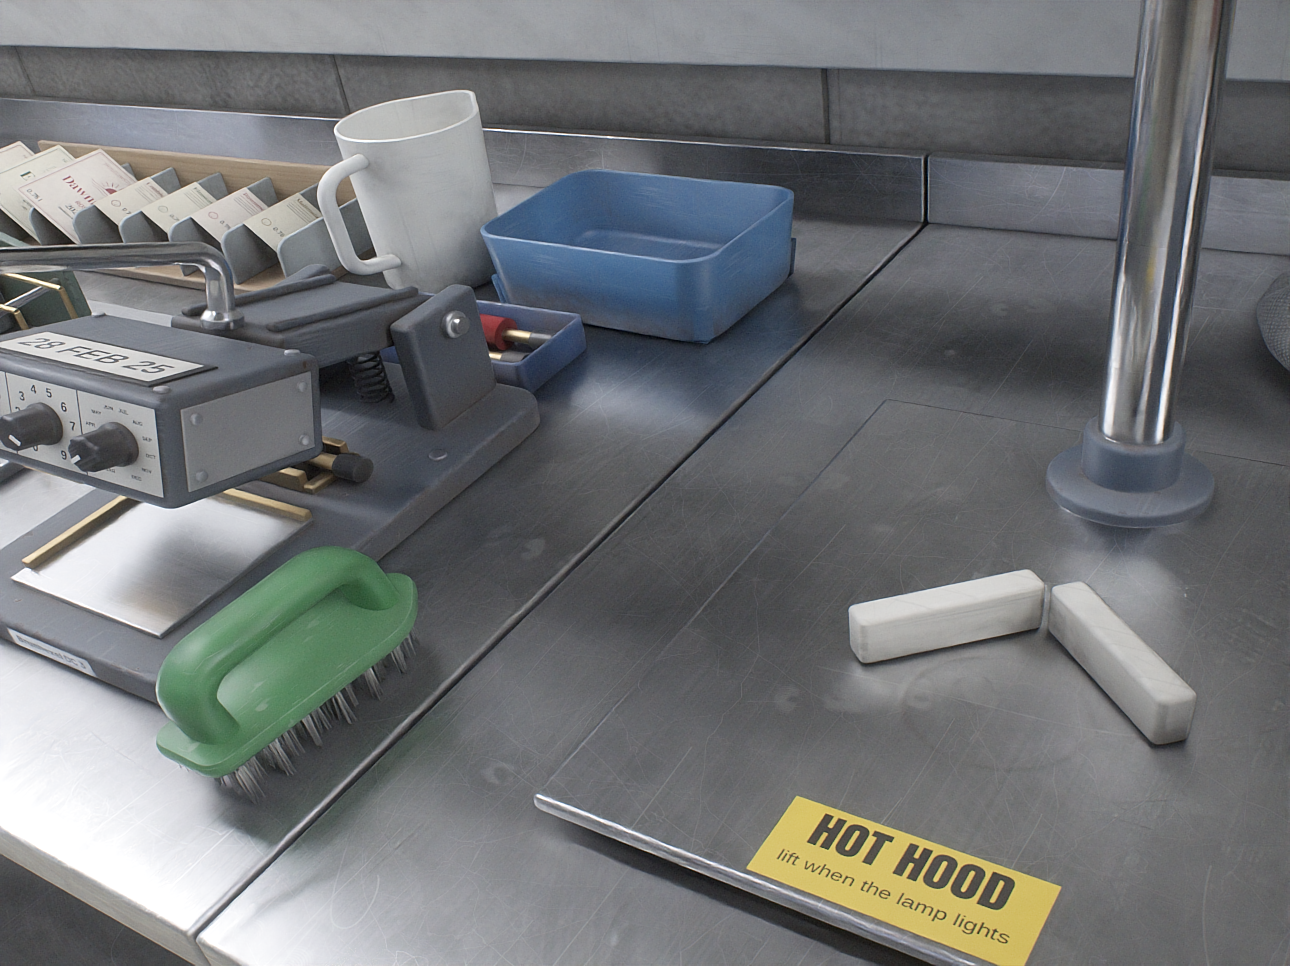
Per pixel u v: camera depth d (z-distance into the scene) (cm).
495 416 76.4
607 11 95.0
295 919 49.8
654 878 48.9
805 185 98.2
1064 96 86.1
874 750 50.3
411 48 107.3
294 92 125.6
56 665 65.6
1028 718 50.5
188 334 67.0
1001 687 52.1
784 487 69.2
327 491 72.1
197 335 66.8
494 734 56.7
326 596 61.8
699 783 50.3
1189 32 46.8
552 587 65.4
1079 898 43.4
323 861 52.1
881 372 77.8
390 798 54.4
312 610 61.0
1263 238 82.3
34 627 65.4
